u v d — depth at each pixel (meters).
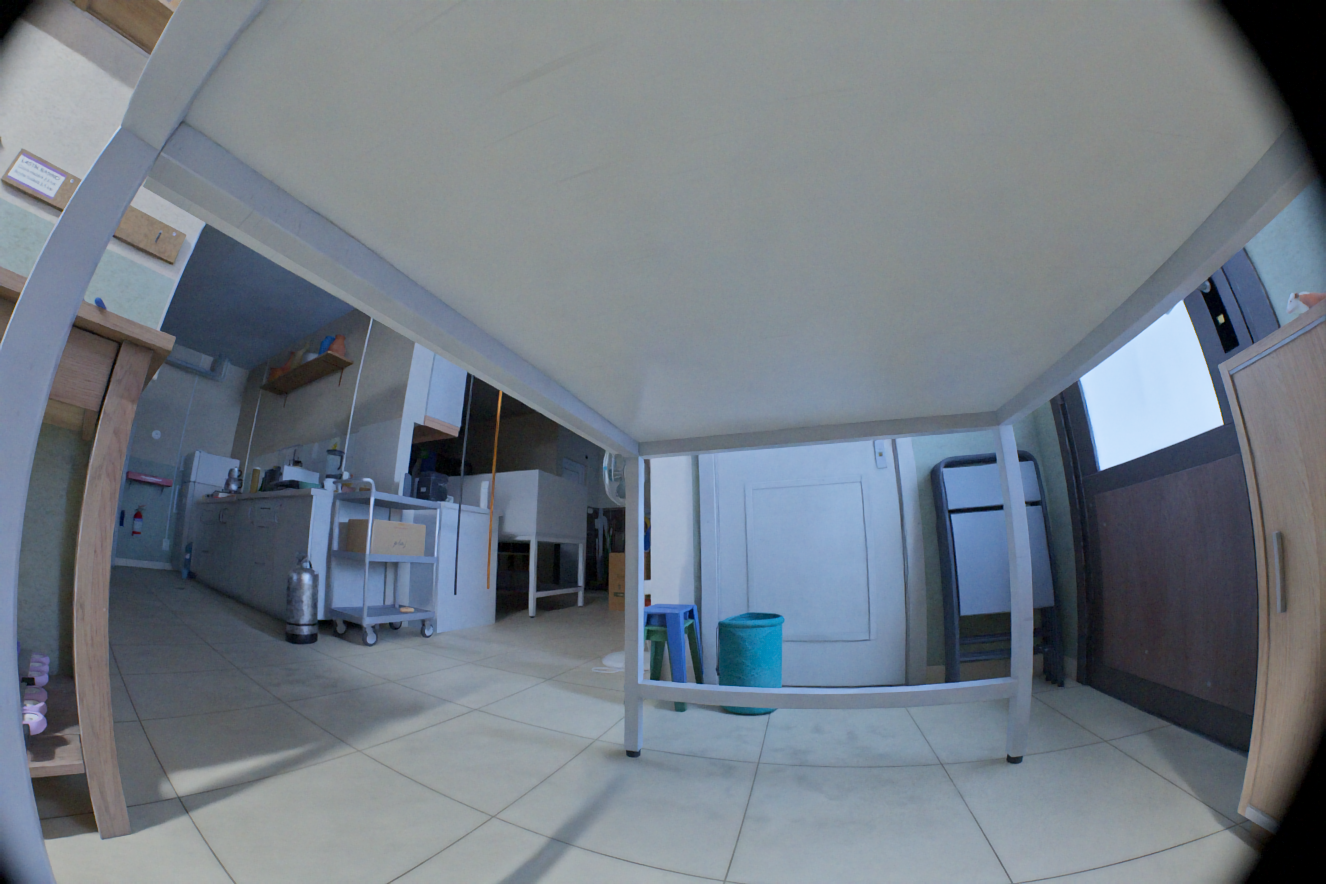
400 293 0.443
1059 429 1.155
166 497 3.540
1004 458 0.829
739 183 0.332
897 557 1.497
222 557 2.727
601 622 3.363
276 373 3.674
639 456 1.200
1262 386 0.230
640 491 1.184
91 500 0.388
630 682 1.060
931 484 1.494
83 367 0.383
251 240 0.317
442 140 0.279
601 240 0.413
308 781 0.673
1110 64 0.125
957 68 0.185
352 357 3.361
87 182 0.132
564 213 0.374
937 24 0.159
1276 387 0.205
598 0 0.180
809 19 0.181
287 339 3.983
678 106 0.259
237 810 0.489
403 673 1.617
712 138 0.287
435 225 0.377
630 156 0.308
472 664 1.890
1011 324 0.494
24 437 0.117
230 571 2.602
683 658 1.424
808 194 0.335
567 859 0.576
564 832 0.660
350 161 0.282
